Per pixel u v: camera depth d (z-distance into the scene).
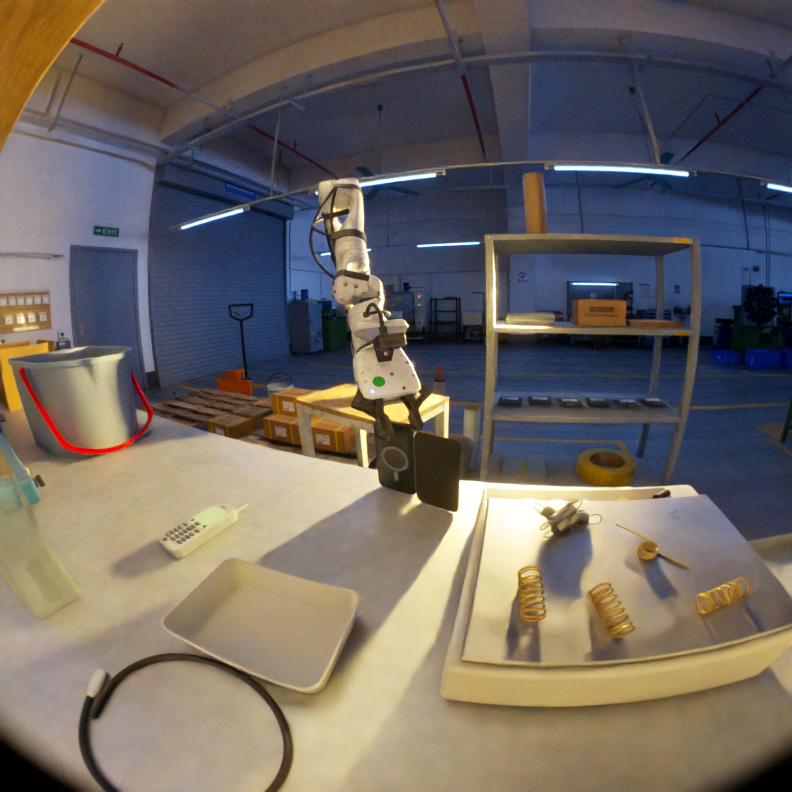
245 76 2.710
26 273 2.057
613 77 2.812
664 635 0.117
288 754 0.082
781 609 0.086
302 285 7.213
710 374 3.789
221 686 0.140
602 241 1.269
